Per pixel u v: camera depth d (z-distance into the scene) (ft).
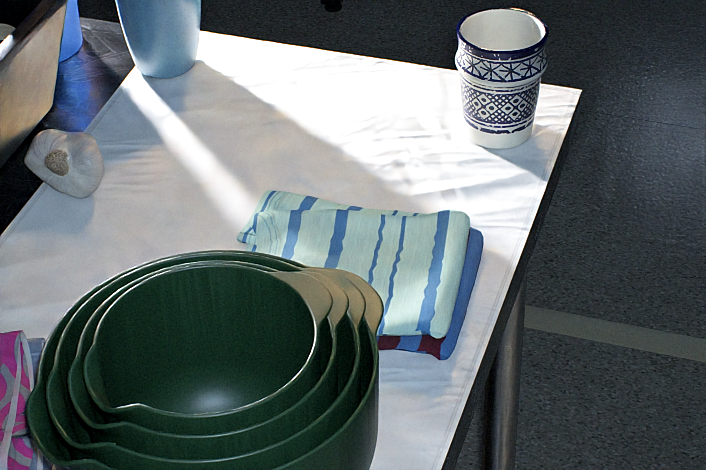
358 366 3.164
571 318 8.312
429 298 3.822
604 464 7.484
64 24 4.882
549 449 7.570
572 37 10.590
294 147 4.538
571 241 8.841
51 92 4.668
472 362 3.801
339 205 4.221
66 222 4.279
